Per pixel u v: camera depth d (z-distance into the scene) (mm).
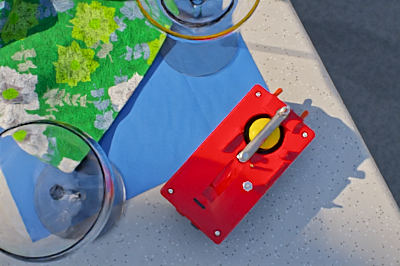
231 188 524
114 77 589
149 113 588
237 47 598
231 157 528
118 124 586
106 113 582
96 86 586
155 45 590
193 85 592
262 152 572
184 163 528
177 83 592
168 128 585
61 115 579
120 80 588
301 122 532
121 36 591
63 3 594
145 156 581
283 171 527
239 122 532
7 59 568
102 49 589
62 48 578
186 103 589
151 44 591
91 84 587
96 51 588
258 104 534
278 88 563
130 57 591
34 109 573
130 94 585
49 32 586
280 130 575
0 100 567
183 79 593
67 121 577
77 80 587
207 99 590
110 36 591
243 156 511
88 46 587
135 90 591
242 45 598
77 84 587
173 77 593
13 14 589
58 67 578
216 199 523
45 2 593
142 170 579
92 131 577
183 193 524
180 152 582
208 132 584
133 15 593
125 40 592
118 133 585
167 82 592
